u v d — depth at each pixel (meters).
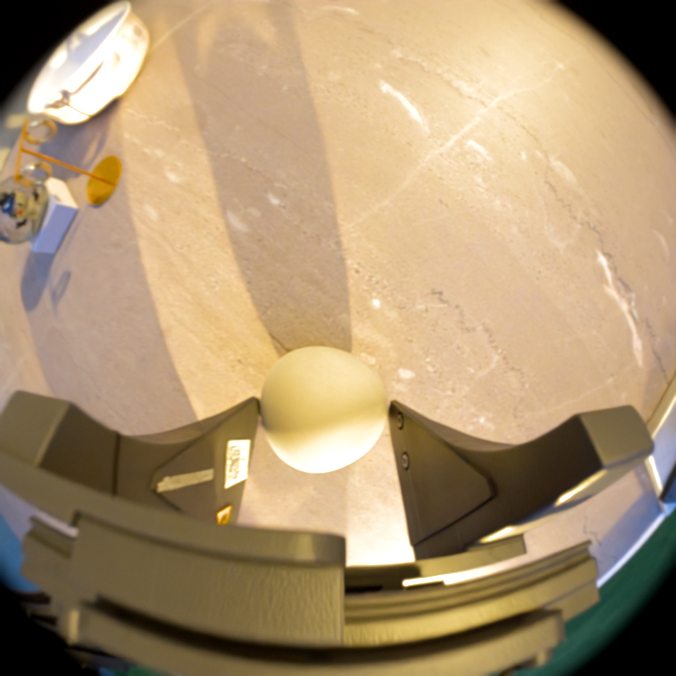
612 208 0.141
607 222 0.144
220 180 0.169
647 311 0.147
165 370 0.191
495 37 0.127
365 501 0.189
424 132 0.152
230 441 0.100
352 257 0.168
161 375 0.192
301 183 0.165
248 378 0.185
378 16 0.136
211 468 0.082
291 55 0.149
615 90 0.115
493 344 0.167
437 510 0.079
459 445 0.073
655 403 0.155
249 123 0.161
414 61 0.142
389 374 0.175
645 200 0.133
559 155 0.141
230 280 0.177
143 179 0.173
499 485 0.051
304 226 0.168
